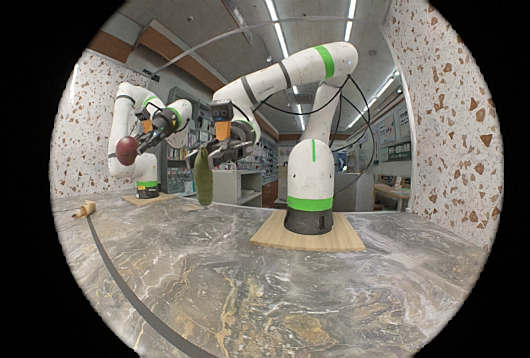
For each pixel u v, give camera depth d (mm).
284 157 3367
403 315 74
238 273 207
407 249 216
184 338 64
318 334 90
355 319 100
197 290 149
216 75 3244
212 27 1691
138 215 369
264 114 7164
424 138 366
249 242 323
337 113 6457
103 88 421
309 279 194
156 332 54
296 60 348
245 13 1485
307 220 351
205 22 1517
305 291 167
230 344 74
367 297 131
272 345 79
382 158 2749
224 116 261
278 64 366
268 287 178
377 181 2886
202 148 189
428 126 332
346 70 373
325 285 176
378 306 108
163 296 114
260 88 389
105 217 262
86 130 372
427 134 345
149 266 162
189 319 94
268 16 1596
